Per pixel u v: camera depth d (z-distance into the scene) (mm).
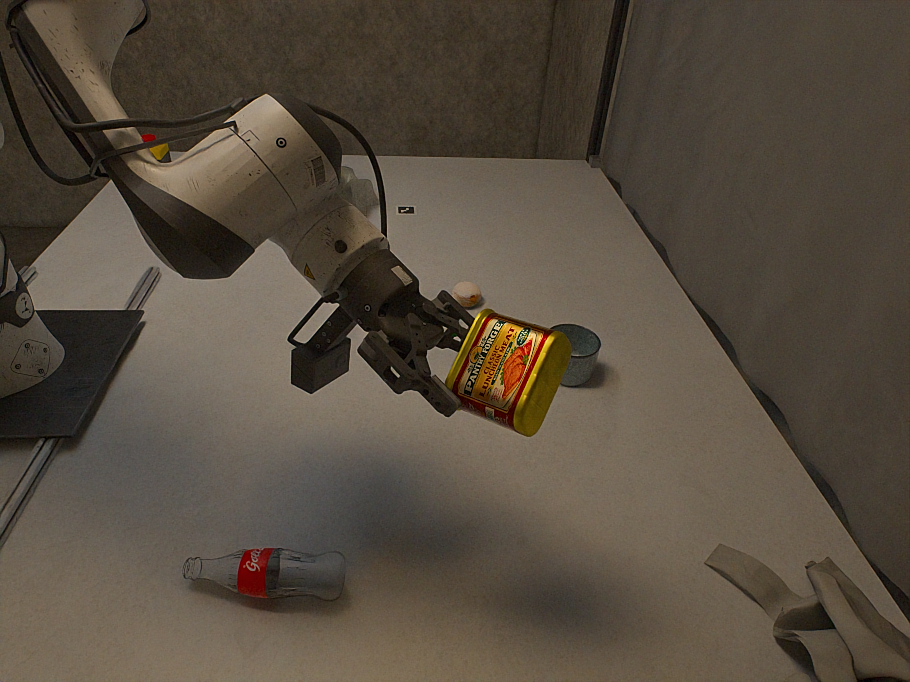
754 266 1021
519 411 520
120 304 1100
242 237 506
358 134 599
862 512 768
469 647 642
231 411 900
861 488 778
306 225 577
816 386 868
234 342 1029
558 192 1591
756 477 848
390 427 890
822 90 851
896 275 721
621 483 827
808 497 824
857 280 795
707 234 1148
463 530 756
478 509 782
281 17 2438
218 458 828
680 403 962
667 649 650
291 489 793
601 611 680
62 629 636
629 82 1544
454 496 796
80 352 949
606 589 702
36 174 2749
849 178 791
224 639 636
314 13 2438
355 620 659
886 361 737
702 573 724
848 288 811
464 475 825
